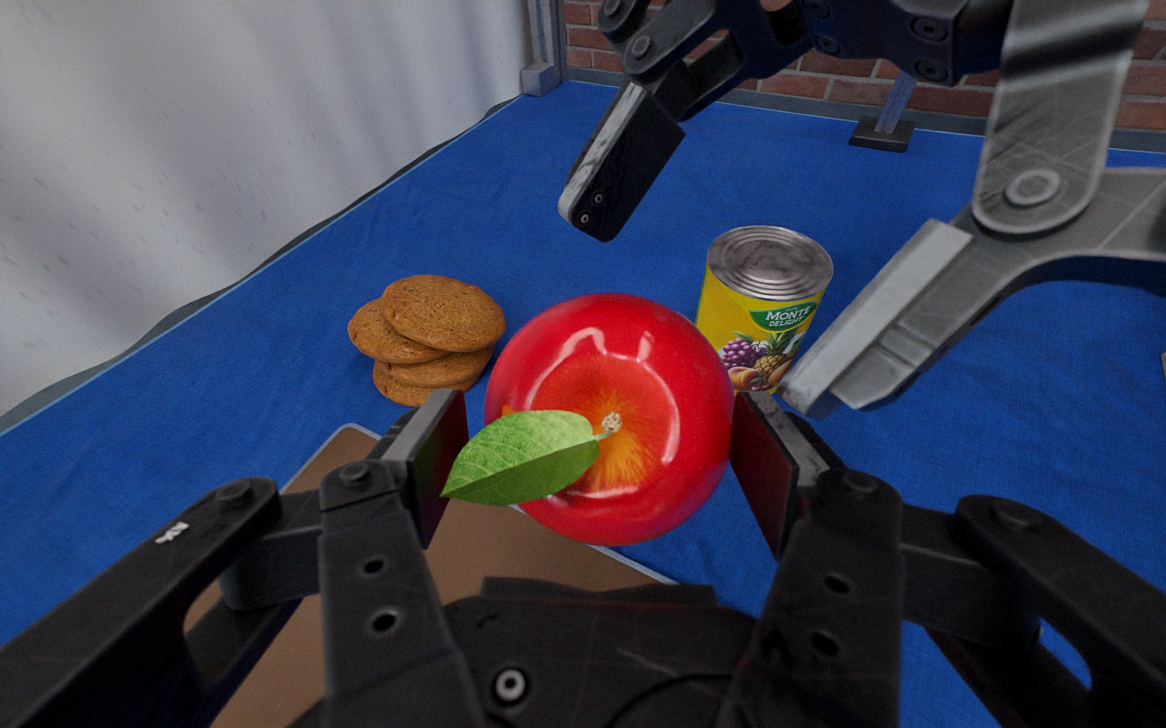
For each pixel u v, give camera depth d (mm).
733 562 282
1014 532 69
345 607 53
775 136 617
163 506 336
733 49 124
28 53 341
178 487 345
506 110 736
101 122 378
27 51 340
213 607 84
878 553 59
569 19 1881
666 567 283
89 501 344
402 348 344
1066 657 245
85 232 403
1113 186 68
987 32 81
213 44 424
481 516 310
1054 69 69
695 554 287
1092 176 66
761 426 103
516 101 756
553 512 123
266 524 80
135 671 59
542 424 118
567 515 122
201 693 69
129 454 367
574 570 284
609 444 132
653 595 62
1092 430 321
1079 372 351
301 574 83
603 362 125
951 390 348
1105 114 66
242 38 437
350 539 63
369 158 586
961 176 523
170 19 397
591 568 284
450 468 116
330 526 73
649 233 500
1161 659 52
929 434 327
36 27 339
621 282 453
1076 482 300
